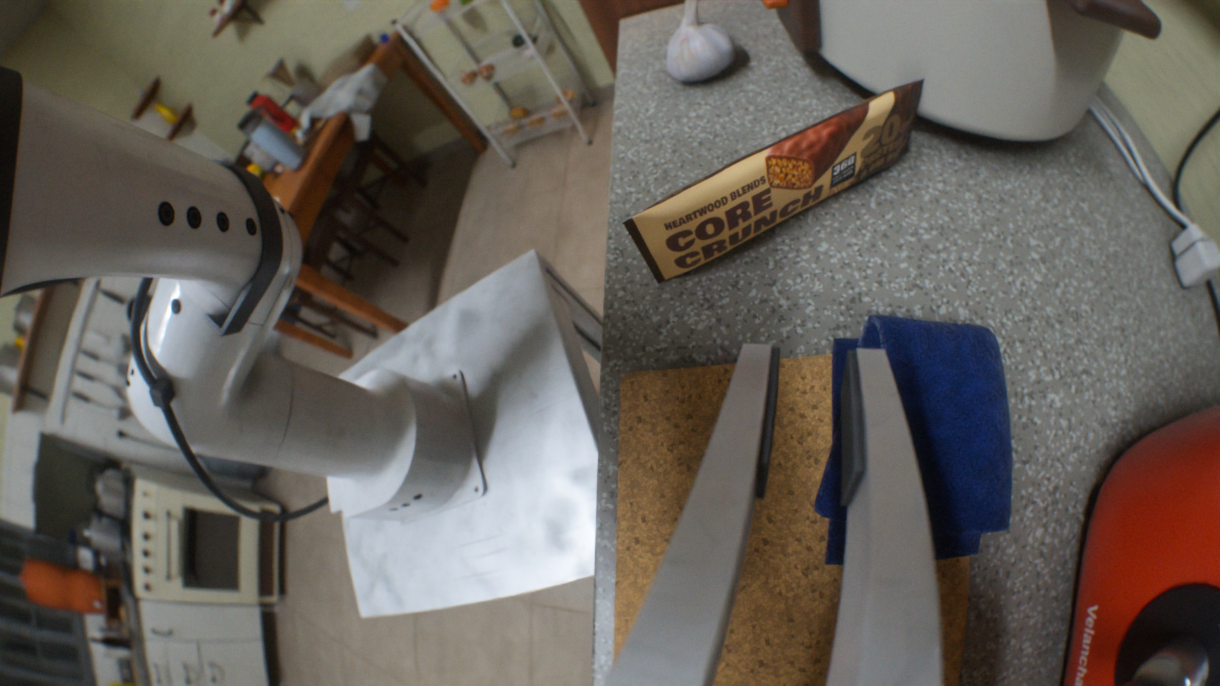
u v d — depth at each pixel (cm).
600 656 16.5
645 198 25.7
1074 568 9.3
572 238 141.5
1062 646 7.8
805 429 17.2
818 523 15.5
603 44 124.7
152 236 6.7
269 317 16.7
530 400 34.6
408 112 166.9
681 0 105.5
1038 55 9.5
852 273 19.3
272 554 131.6
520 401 34.9
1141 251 11.4
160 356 11.9
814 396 17.6
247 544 118.9
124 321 104.2
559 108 141.3
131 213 5.6
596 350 56.7
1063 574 9.5
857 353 8.1
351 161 148.9
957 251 17.4
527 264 40.4
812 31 19.7
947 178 18.9
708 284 22.0
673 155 26.4
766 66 27.0
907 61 15.4
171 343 12.1
